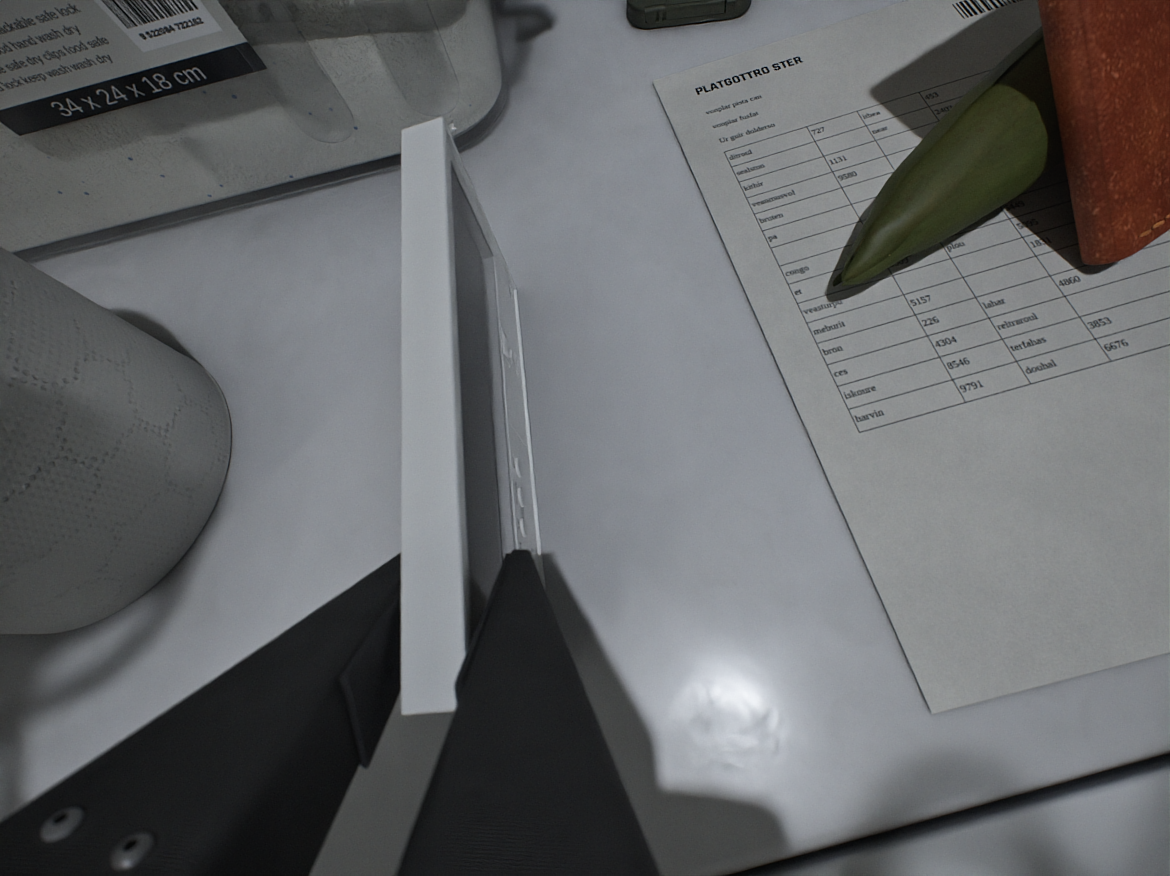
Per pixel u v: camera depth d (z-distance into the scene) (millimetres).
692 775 135
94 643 170
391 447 179
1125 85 139
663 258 191
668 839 131
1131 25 135
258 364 199
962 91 196
